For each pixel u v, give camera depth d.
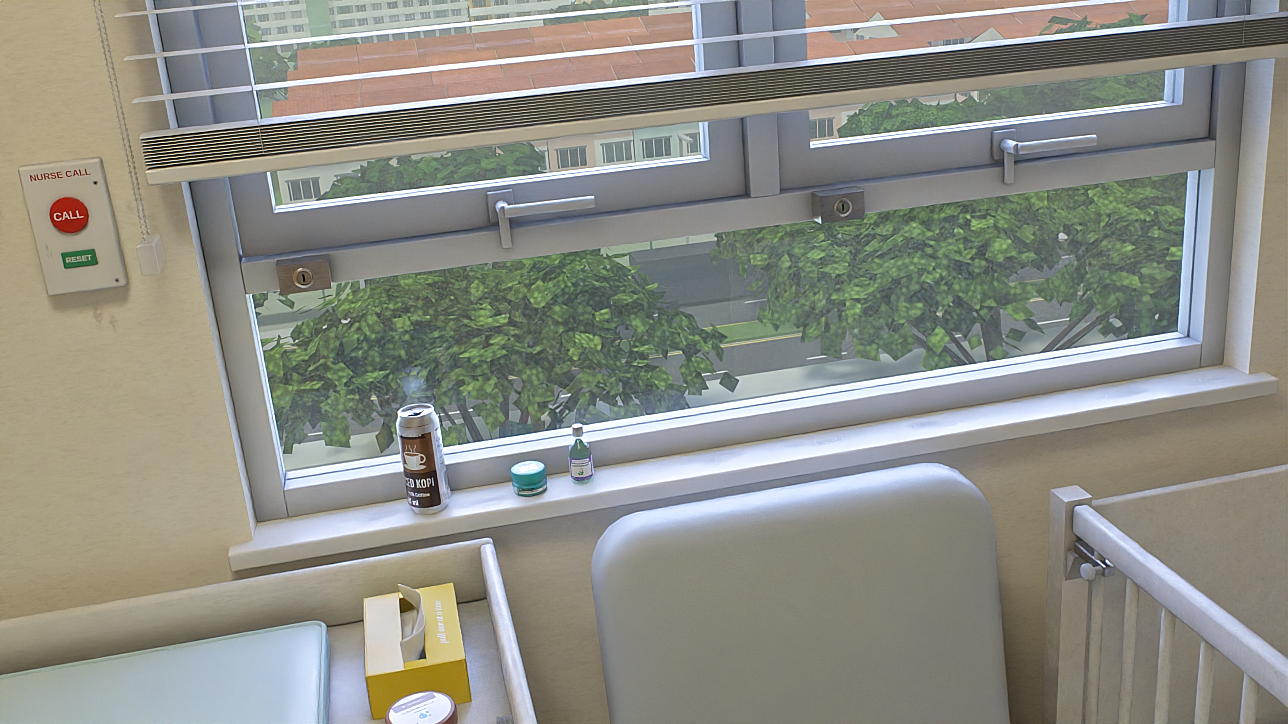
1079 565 1.683
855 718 1.552
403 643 1.352
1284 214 1.737
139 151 1.384
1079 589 1.709
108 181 1.386
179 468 1.504
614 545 1.506
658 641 1.501
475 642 1.482
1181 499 1.715
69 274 1.389
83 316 1.425
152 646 1.495
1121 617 1.756
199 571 1.550
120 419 1.471
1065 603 1.711
